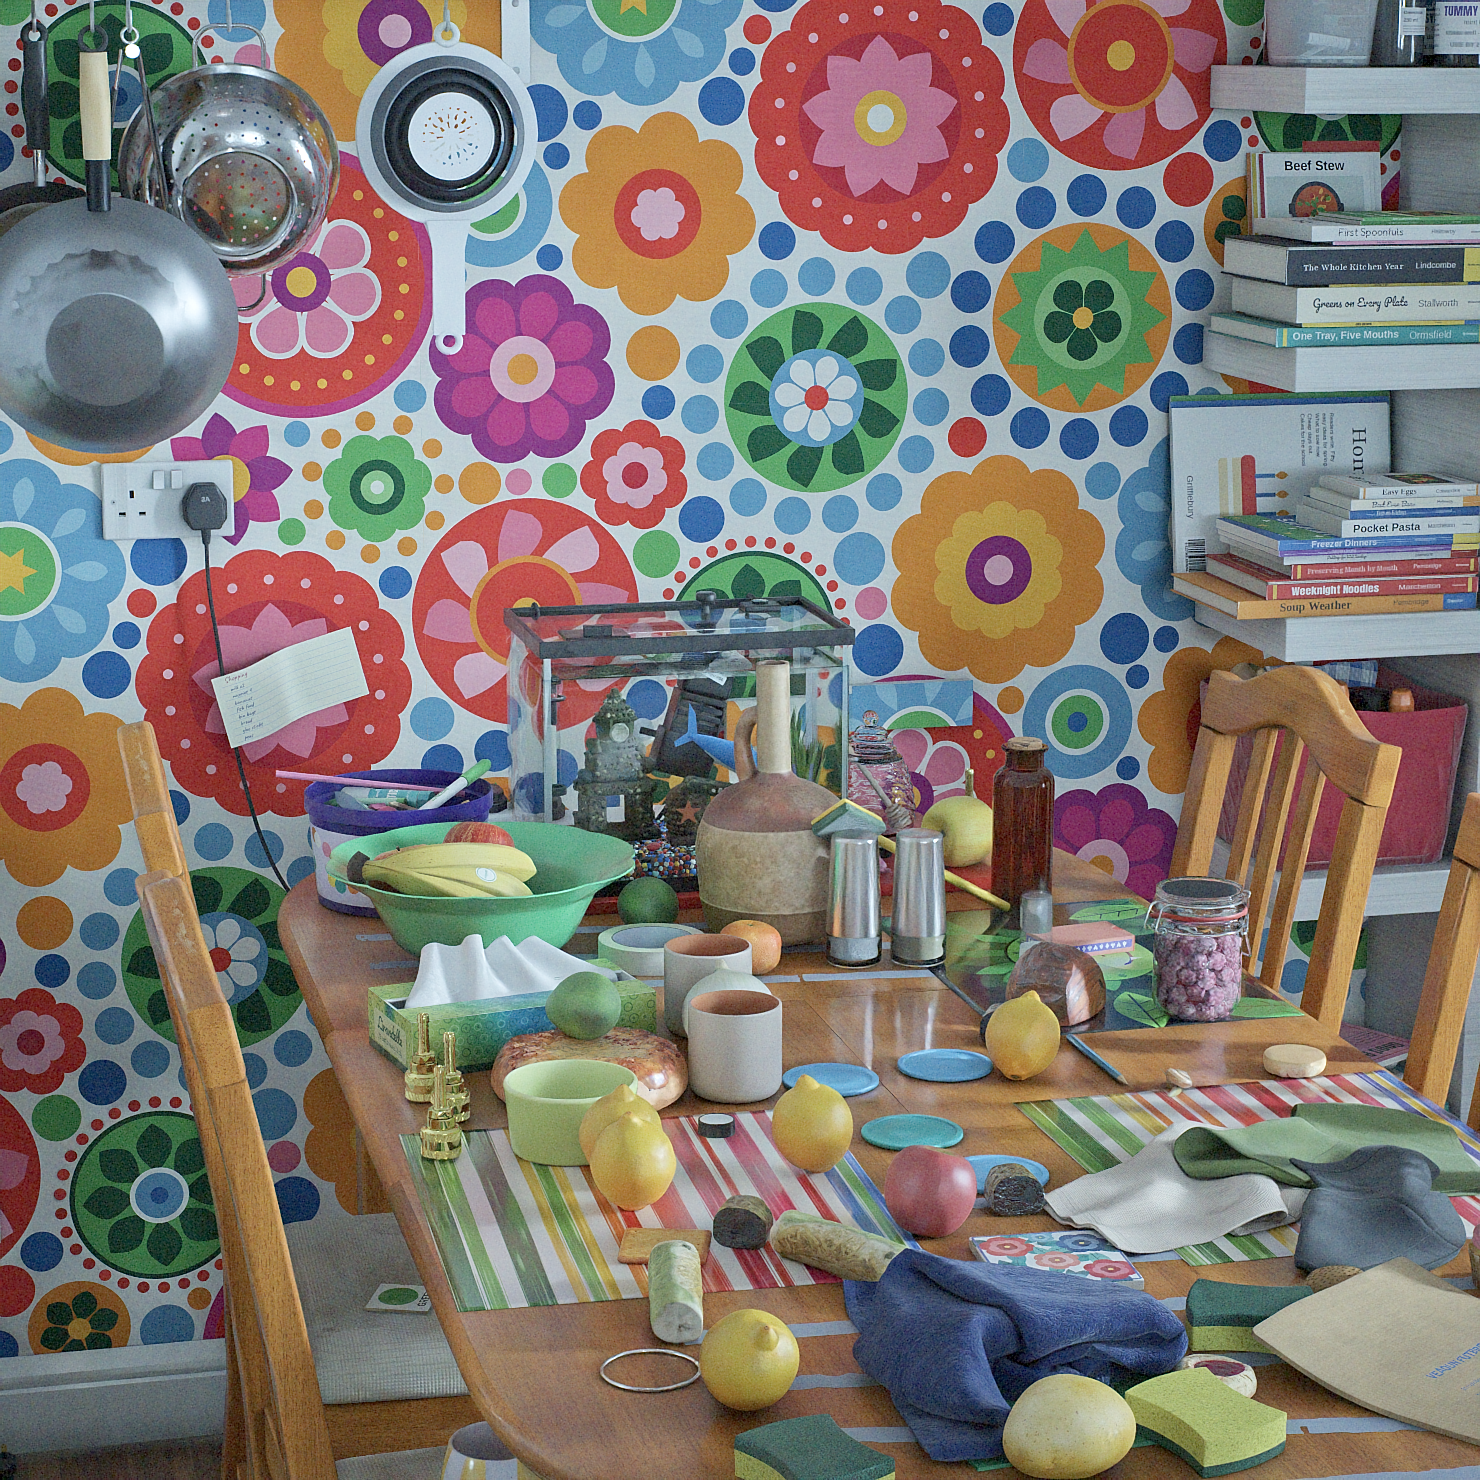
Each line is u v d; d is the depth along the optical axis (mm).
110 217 3347
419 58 3437
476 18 3650
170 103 3425
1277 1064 2849
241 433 3682
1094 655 3987
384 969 3180
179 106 3413
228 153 3388
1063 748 4002
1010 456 3908
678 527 3827
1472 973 2882
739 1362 2127
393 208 3473
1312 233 3657
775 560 3864
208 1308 3885
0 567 3648
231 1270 2665
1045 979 3000
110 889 3753
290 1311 2325
